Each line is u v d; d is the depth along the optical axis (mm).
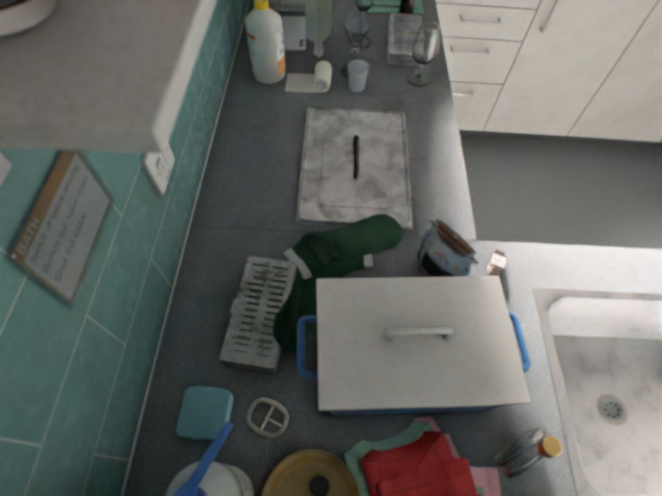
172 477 628
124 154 580
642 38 1701
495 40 1749
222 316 764
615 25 1661
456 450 658
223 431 448
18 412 396
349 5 1305
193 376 707
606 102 1992
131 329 628
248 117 1032
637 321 875
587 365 918
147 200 662
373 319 640
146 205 659
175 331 746
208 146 969
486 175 2168
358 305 652
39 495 429
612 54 1773
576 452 659
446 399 582
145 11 253
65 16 249
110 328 565
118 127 202
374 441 662
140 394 668
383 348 617
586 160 2246
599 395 888
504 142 2296
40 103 209
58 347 454
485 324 641
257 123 1022
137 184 625
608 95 1956
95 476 540
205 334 745
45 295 429
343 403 576
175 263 798
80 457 504
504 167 2201
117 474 600
